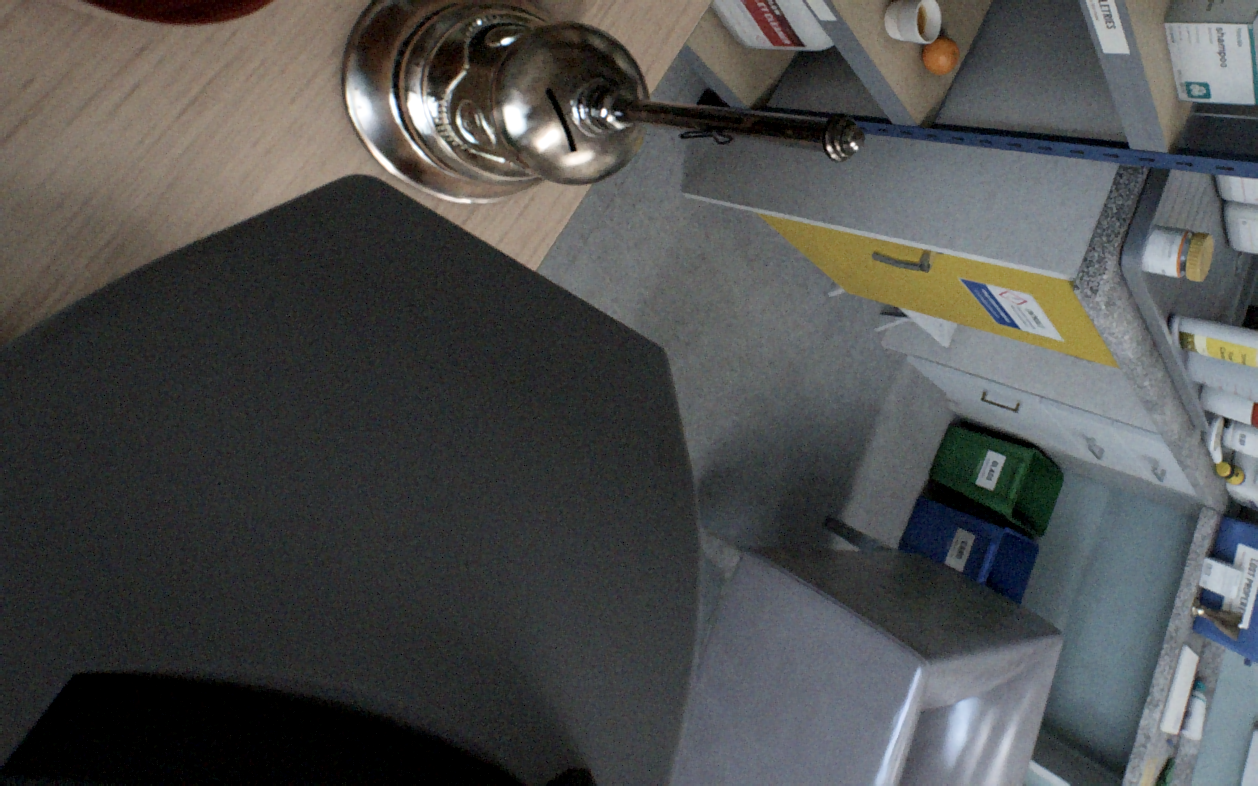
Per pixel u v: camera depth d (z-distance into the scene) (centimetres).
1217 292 154.5
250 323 8.2
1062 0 129.4
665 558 10.5
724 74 135.1
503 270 12.1
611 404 11.7
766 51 142.2
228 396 7.6
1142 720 186.6
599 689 9.0
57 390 6.6
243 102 29.7
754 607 133.0
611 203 137.7
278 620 7.0
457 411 9.4
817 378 195.2
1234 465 198.7
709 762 126.3
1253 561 203.0
